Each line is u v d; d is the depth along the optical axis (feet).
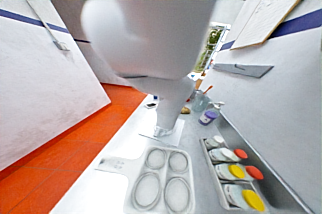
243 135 0.975
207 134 1.263
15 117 2.059
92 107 4.137
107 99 5.048
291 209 0.530
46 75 2.426
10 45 1.822
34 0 1.999
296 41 0.689
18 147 2.191
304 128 0.566
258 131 0.832
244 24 1.314
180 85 0.525
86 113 3.886
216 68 1.837
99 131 3.630
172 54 0.237
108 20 0.230
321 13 0.591
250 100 0.975
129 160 0.781
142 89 0.652
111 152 0.859
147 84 0.591
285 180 0.602
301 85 0.616
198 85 6.294
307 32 0.639
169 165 0.788
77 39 5.768
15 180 2.067
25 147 2.306
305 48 0.633
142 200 0.594
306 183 0.518
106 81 8.389
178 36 0.189
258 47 1.007
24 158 2.327
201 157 0.936
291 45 0.715
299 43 0.670
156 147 0.931
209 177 0.777
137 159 0.798
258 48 1.005
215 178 0.726
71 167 2.429
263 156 0.754
